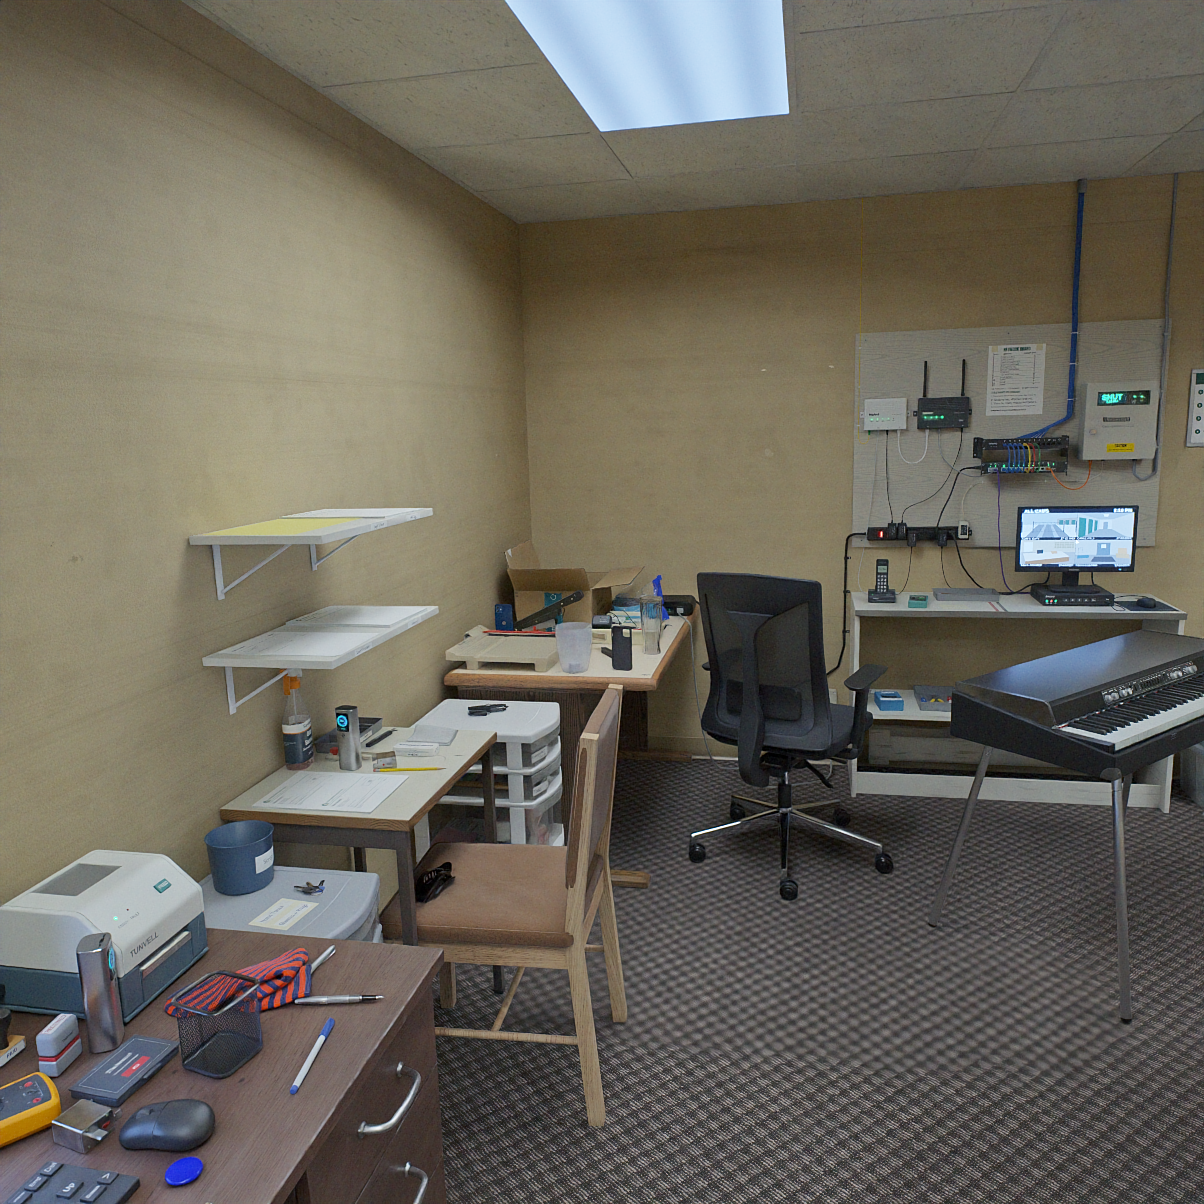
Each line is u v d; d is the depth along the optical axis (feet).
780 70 8.154
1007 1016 8.367
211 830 6.926
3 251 5.093
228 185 7.054
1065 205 12.554
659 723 15.029
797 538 14.061
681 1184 6.639
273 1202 3.502
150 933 4.694
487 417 12.790
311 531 6.679
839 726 10.973
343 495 8.846
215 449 6.930
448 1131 7.207
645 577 14.643
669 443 14.193
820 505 13.907
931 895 10.503
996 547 13.512
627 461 14.372
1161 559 13.098
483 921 7.091
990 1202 6.408
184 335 6.574
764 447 13.920
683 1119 7.256
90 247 5.708
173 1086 4.114
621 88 8.474
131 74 6.037
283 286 7.804
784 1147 6.946
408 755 7.974
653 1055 7.998
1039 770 13.935
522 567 13.417
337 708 7.637
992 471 12.742
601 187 12.080
